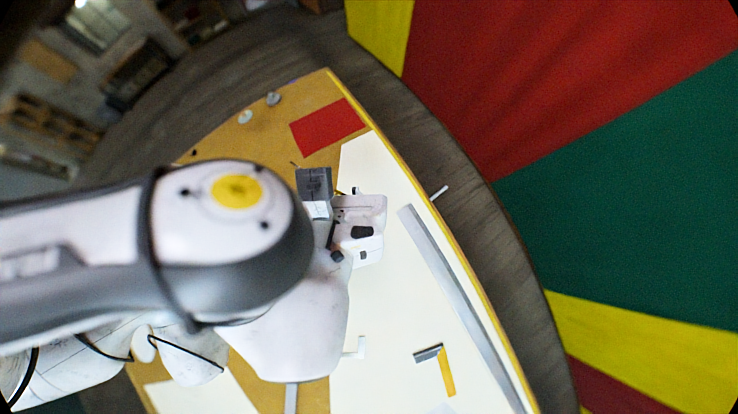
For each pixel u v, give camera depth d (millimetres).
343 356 460
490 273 1289
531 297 1231
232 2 1853
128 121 1757
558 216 820
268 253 61
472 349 464
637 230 371
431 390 433
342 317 139
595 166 501
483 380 433
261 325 107
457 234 1357
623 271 463
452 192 1430
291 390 414
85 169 1569
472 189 1438
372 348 472
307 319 116
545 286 1124
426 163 1480
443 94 1230
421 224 548
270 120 640
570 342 932
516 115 788
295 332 106
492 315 489
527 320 1185
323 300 134
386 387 439
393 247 537
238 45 1988
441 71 1083
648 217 314
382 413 411
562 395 933
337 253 168
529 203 1019
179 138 1582
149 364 387
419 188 579
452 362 455
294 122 634
